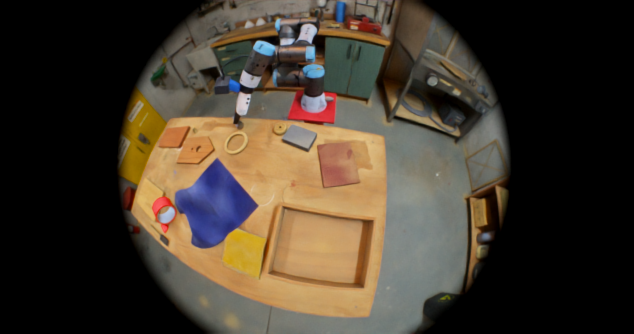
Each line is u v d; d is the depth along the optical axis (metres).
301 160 0.487
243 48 1.252
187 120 0.597
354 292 0.315
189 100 1.944
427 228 1.137
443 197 1.259
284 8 1.179
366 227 0.391
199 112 1.836
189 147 0.504
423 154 1.488
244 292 0.308
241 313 0.816
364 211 0.416
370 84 1.502
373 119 1.688
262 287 0.321
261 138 0.527
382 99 1.862
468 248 0.962
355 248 0.367
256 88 1.913
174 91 1.542
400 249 1.079
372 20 0.923
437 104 1.714
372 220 0.367
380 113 1.737
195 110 1.869
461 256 0.941
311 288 0.324
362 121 1.670
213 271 0.327
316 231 0.389
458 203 1.213
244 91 0.404
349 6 1.072
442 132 1.651
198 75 1.630
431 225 1.145
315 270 0.343
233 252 0.357
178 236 0.361
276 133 0.521
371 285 0.321
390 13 0.982
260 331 0.742
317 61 1.455
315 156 0.493
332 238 0.380
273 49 0.323
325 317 0.841
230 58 1.366
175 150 0.518
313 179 0.460
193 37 1.374
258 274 0.335
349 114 1.714
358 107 1.771
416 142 1.558
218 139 0.531
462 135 1.397
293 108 0.709
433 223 1.151
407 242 1.100
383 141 0.520
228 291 0.906
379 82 2.020
